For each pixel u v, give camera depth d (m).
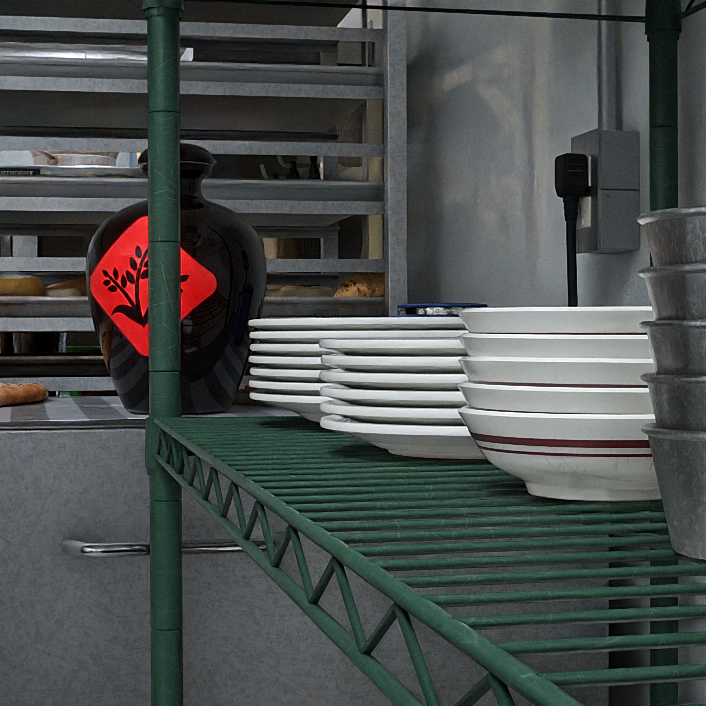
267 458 0.769
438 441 0.721
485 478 0.649
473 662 1.282
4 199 1.827
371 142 2.483
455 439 0.714
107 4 2.100
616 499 0.550
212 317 1.302
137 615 1.217
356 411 0.734
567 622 0.331
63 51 5.282
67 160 4.536
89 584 1.208
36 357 1.844
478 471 0.678
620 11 1.422
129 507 1.215
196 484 1.227
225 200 1.880
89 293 1.338
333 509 0.548
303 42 2.358
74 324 1.845
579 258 1.535
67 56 5.285
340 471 0.691
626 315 0.522
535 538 1.294
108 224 1.326
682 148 1.288
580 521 0.510
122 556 1.178
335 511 0.549
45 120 2.205
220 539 1.197
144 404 1.326
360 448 0.837
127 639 1.215
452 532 0.471
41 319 1.838
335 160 2.383
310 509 0.546
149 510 1.218
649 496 0.552
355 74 1.925
